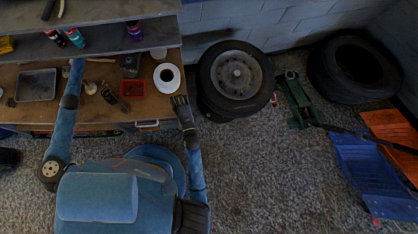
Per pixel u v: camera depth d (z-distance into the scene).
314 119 1.638
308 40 1.975
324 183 1.458
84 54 1.105
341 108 1.722
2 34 0.929
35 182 1.787
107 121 1.260
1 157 1.749
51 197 1.699
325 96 1.768
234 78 1.448
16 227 1.598
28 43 1.198
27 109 1.366
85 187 0.505
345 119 1.668
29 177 1.818
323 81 1.707
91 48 1.119
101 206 0.471
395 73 1.517
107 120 1.260
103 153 1.881
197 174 0.867
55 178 0.690
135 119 1.242
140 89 1.342
